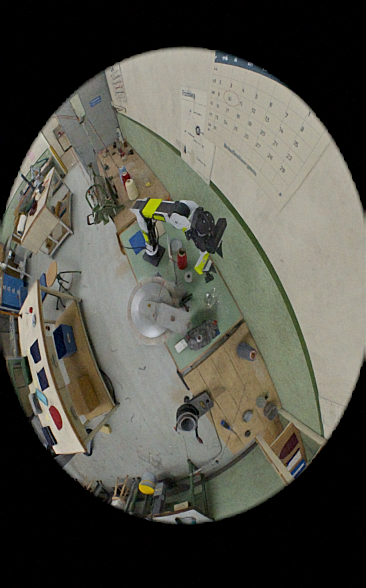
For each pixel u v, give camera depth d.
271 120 0.145
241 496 0.488
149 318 0.578
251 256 0.518
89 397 1.039
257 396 0.726
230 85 0.146
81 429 0.575
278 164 0.207
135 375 1.400
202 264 0.459
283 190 0.236
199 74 0.168
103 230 1.848
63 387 0.666
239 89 0.140
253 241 0.463
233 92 0.158
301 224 0.234
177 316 0.512
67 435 0.452
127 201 1.036
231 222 0.538
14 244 1.861
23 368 0.470
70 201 2.103
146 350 1.474
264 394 0.725
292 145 0.143
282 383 0.617
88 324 1.520
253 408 0.705
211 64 0.117
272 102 0.109
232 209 0.486
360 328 0.100
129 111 0.713
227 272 0.810
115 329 1.519
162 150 0.716
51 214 1.185
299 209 0.220
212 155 0.400
